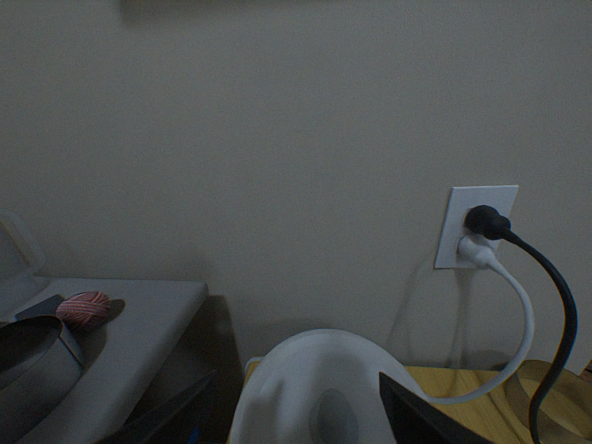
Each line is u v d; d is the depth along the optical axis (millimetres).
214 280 346
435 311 319
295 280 326
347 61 208
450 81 204
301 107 229
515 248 265
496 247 262
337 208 271
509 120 211
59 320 192
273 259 315
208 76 227
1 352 188
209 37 213
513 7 178
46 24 224
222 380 466
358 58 205
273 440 188
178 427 70
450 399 261
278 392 223
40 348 205
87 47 229
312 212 277
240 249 315
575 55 185
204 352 431
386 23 192
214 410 527
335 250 296
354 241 287
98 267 367
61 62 238
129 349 205
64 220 333
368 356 250
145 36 219
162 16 210
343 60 208
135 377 182
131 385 177
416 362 370
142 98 244
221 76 226
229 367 442
